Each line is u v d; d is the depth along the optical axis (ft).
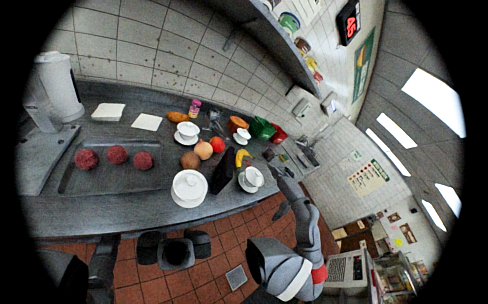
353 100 4.861
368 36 1.367
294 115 3.907
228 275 2.283
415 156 3.075
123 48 0.738
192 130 1.339
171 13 0.699
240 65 1.798
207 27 1.044
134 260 1.428
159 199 0.808
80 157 0.404
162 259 0.669
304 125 4.911
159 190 0.859
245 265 2.730
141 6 0.462
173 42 1.043
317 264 0.450
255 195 1.475
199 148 1.249
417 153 2.795
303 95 3.134
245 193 1.411
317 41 1.595
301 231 0.625
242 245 3.246
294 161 3.257
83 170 0.462
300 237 0.610
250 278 2.432
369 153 4.756
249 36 1.346
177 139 1.347
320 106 4.058
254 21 0.778
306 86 2.203
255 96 2.593
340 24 1.142
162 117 1.506
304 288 0.303
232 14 0.852
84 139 0.531
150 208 0.711
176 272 1.773
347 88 3.592
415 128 2.298
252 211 4.552
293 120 4.169
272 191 1.720
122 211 0.550
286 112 3.581
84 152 0.438
